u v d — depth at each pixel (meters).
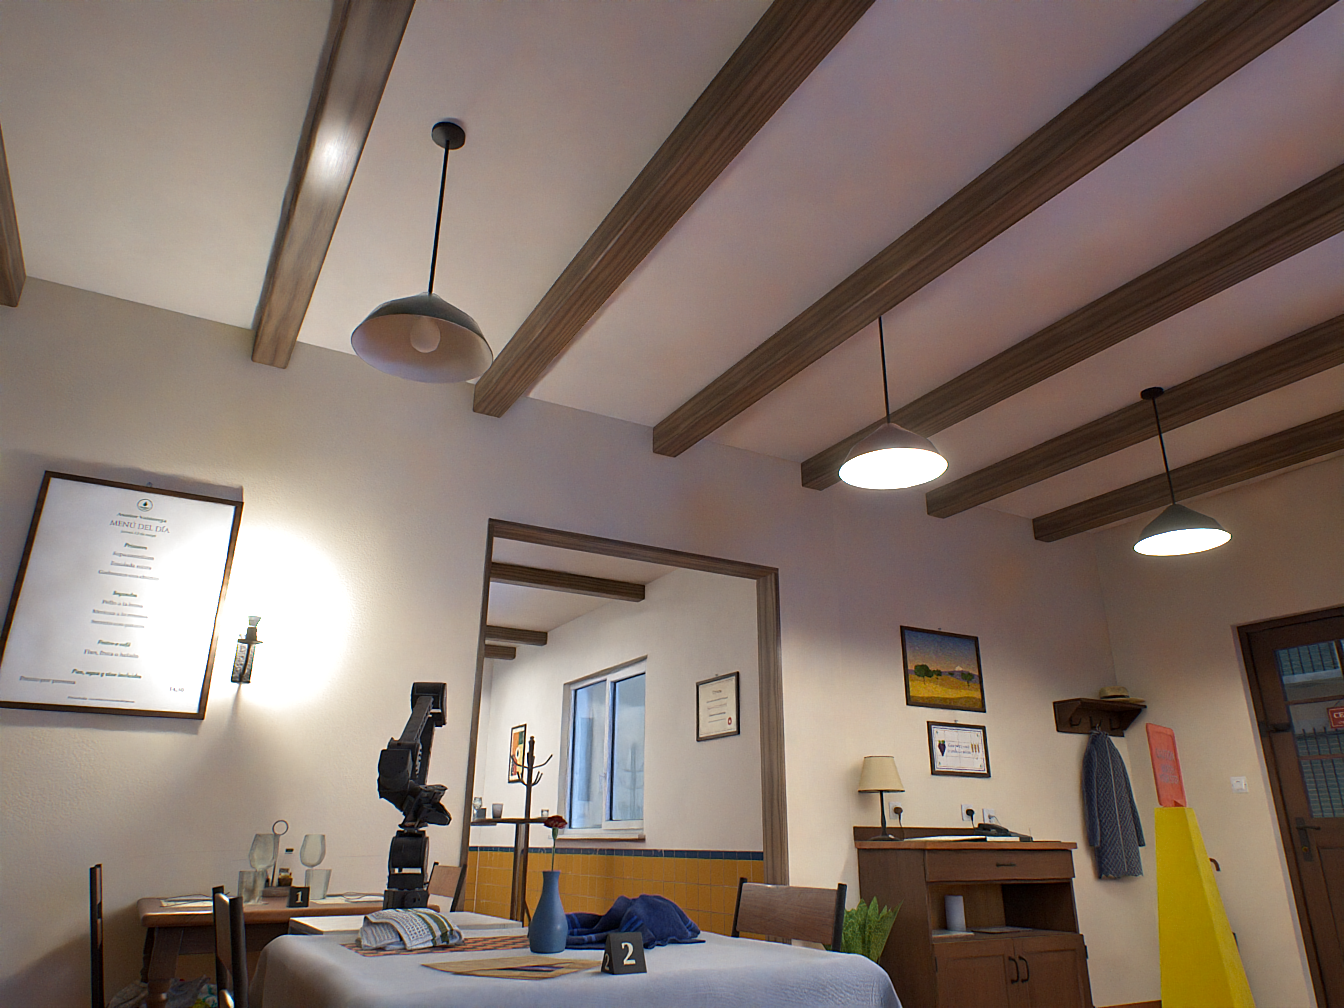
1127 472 5.317
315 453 3.848
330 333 3.897
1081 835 5.413
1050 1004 4.278
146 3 2.362
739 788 5.525
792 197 3.062
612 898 6.663
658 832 6.266
